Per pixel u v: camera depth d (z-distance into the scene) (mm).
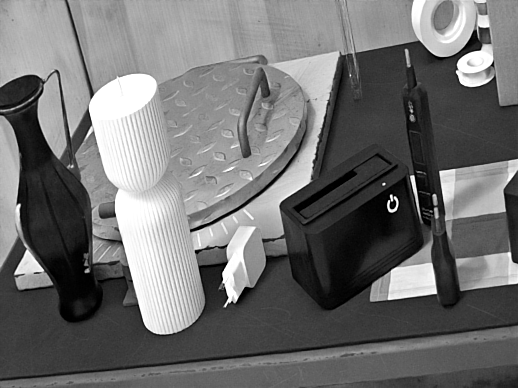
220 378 1049
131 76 1048
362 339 1006
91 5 1596
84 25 1613
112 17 1597
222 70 1434
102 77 1645
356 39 1528
